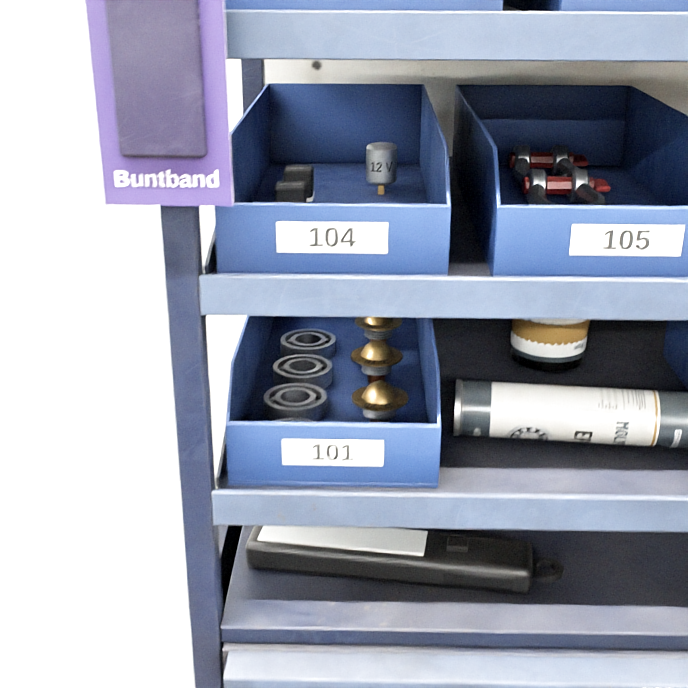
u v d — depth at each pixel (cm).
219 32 63.2
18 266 133.7
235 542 105.6
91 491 147.2
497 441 90.7
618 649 85.5
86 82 124.0
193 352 74.9
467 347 111.9
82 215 130.7
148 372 139.4
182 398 76.5
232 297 73.1
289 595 89.3
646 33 65.3
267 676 82.4
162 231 71.3
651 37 65.4
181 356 75.1
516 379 103.7
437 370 83.1
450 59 66.2
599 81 122.6
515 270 75.2
